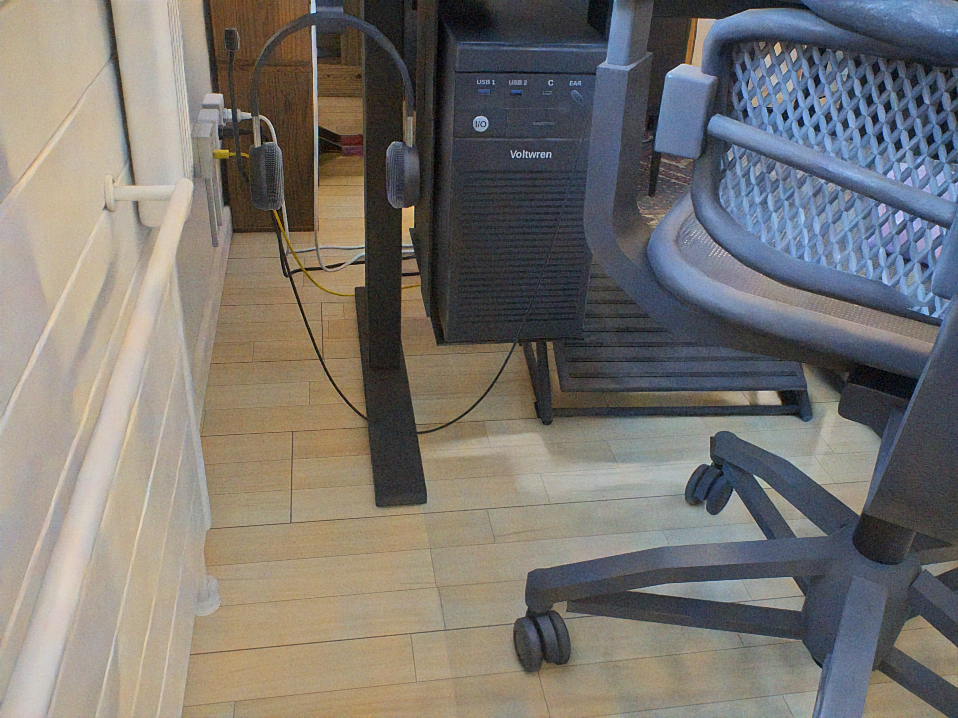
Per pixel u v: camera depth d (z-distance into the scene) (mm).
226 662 987
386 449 1272
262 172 854
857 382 636
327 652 1007
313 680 974
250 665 986
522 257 1069
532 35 987
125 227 618
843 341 560
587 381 1371
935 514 494
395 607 1069
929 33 384
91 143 535
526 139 992
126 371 391
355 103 2823
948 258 432
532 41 961
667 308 751
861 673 790
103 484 330
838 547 881
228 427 1351
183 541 799
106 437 350
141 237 670
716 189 575
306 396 1433
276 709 940
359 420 1386
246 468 1272
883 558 854
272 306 1677
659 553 933
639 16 674
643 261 757
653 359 1411
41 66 444
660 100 2102
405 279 1804
